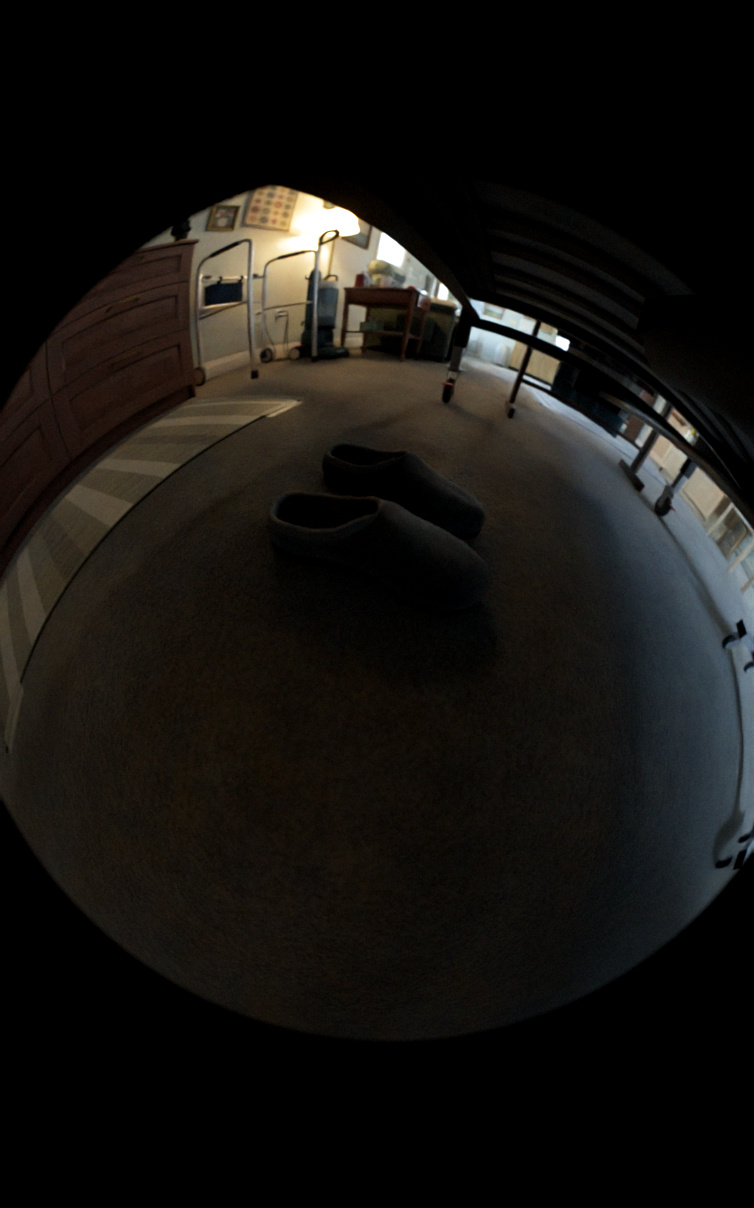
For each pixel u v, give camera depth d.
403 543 0.232
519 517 0.387
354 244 0.809
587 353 0.540
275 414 0.527
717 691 0.255
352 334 1.958
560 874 0.126
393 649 0.239
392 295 0.935
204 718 0.178
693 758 0.181
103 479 0.348
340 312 1.550
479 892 0.124
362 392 0.695
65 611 0.183
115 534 0.268
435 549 0.239
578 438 0.936
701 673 0.274
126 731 0.148
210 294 0.464
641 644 0.286
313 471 0.380
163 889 0.071
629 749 0.199
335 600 0.259
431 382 0.957
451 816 0.165
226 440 0.438
